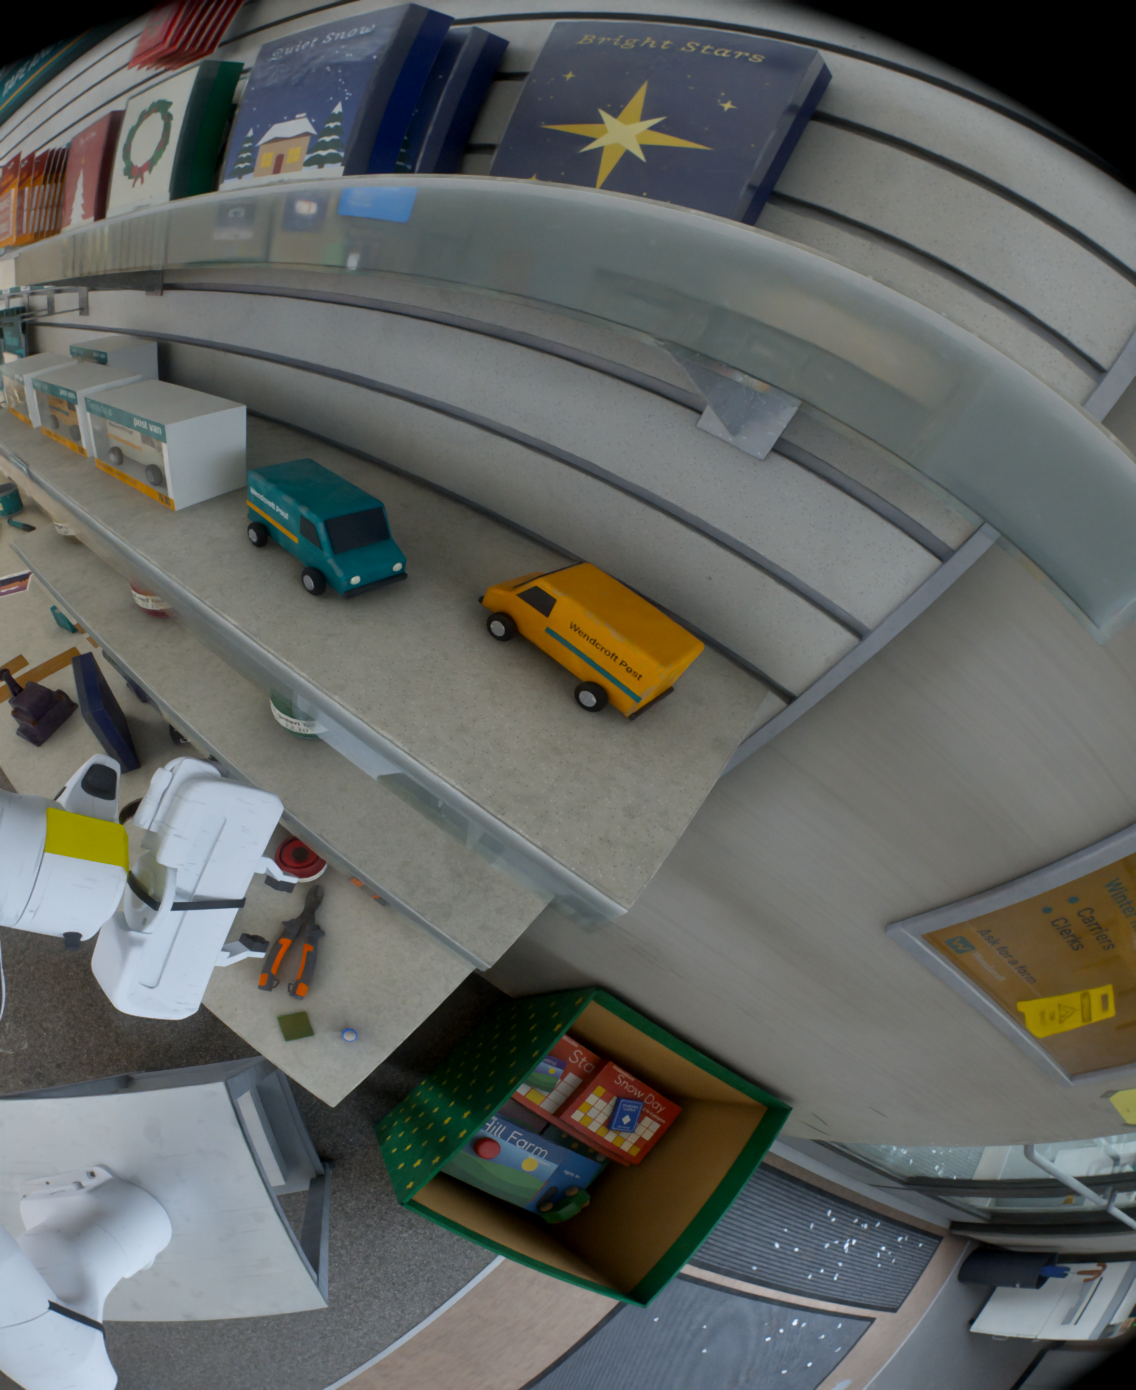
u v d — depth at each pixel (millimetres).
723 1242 1074
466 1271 957
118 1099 497
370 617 282
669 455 265
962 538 192
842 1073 649
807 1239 1075
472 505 389
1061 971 292
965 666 247
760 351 62
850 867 408
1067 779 230
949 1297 754
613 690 262
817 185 89
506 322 247
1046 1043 336
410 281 248
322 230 76
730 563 293
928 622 248
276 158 124
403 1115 1107
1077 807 231
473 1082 961
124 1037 1167
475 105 101
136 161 123
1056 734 223
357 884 773
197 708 480
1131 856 207
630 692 255
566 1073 1120
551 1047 829
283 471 269
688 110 64
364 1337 745
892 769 327
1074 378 90
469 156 147
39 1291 145
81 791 265
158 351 421
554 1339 807
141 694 859
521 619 278
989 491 54
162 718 852
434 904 427
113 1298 294
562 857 225
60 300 422
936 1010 435
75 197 169
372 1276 901
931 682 270
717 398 167
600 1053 1247
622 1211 871
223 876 325
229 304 327
